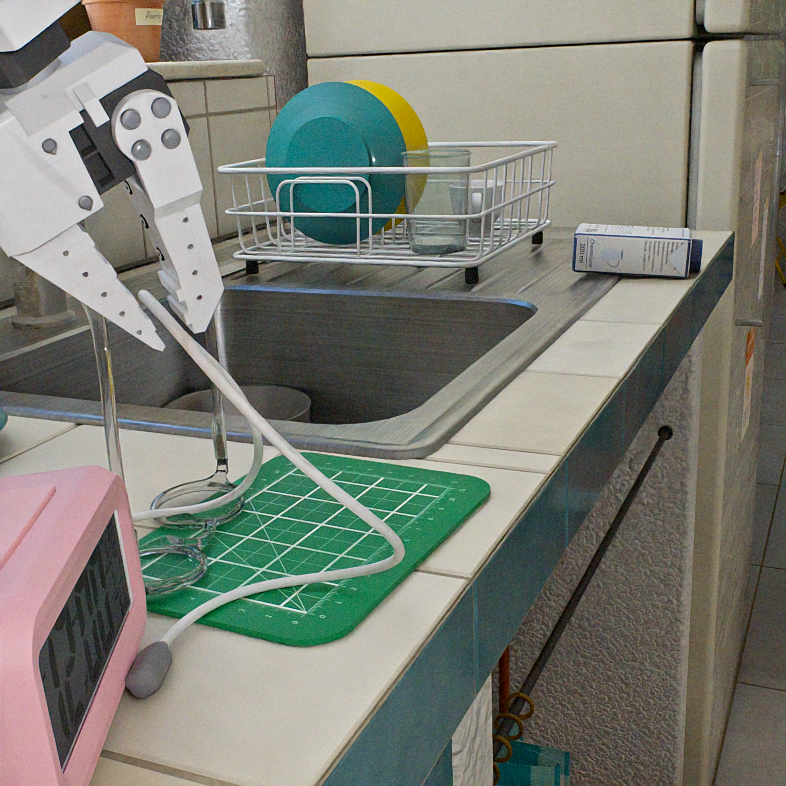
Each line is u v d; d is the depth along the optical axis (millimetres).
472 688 466
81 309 1001
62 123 308
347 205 1133
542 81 1370
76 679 334
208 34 1443
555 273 1099
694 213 1355
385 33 1436
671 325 892
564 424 638
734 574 1726
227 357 1094
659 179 1348
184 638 417
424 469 570
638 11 1299
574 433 622
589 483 650
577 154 1380
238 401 352
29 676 285
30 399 727
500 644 500
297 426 648
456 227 1267
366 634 414
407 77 1441
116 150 324
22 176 309
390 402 1037
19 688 284
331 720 361
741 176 1323
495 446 609
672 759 1461
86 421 678
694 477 1363
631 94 1331
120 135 315
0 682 281
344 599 435
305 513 521
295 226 1186
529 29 1358
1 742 286
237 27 1422
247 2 1412
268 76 1452
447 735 440
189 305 367
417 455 595
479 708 582
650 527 1372
